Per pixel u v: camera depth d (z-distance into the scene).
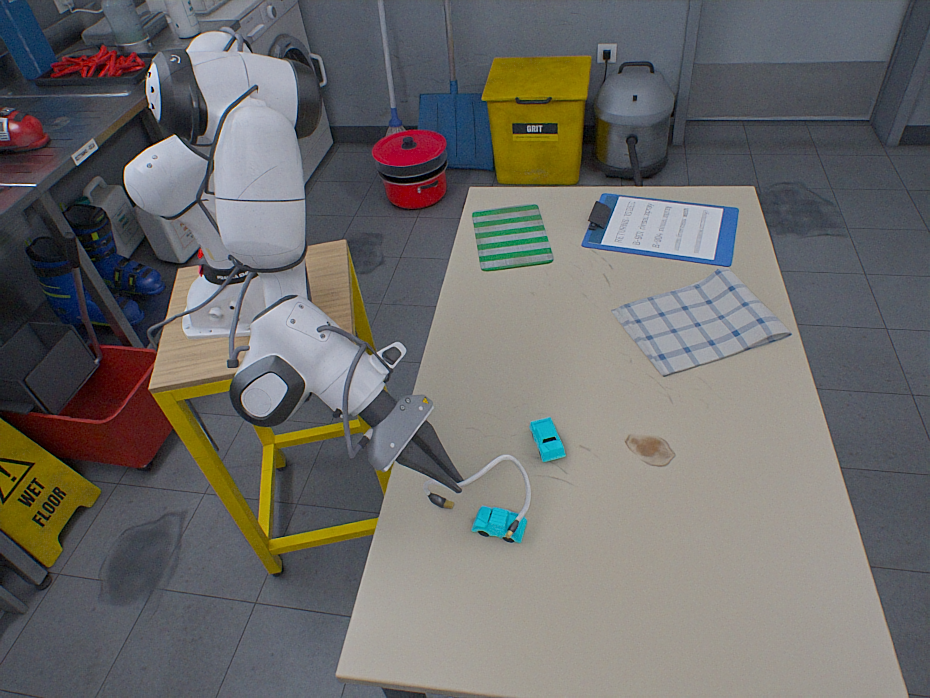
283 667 1.580
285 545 1.666
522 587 0.906
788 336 1.202
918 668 1.456
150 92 0.798
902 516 1.720
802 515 0.947
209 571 1.781
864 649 0.809
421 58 3.154
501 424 1.116
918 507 1.734
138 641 1.657
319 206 3.102
